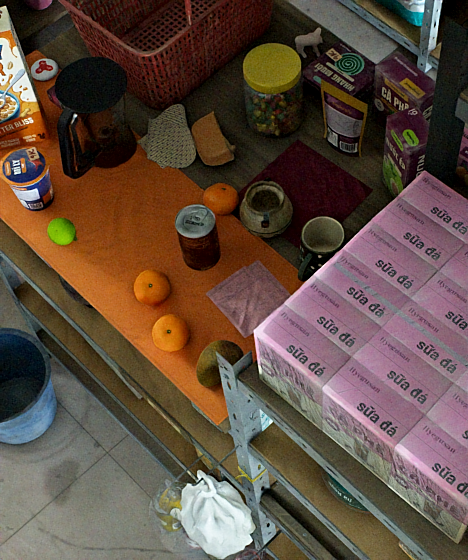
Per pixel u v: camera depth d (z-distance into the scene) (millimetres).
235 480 2057
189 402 2132
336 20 3539
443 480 1256
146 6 2186
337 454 1436
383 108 2001
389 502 1401
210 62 2075
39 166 1889
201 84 2110
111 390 2506
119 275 1898
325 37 2170
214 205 1917
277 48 1957
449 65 1389
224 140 1969
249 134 2051
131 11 2222
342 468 1426
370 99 2086
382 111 2011
